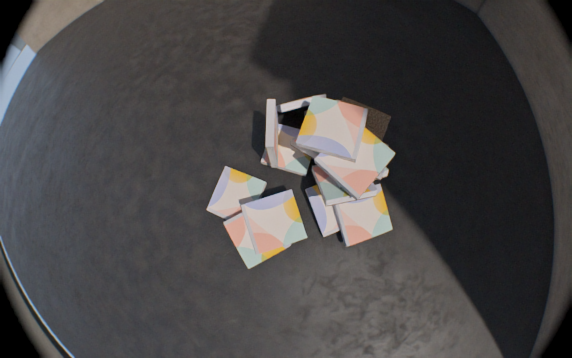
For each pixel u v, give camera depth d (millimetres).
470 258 391
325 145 338
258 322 363
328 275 396
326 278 394
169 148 478
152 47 614
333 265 402
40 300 276
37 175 450
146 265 390
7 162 476
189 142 482
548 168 473
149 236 411
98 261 379
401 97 530
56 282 329
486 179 457
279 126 476
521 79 626
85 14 1024
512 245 388
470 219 423
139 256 395
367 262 402
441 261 395
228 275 393
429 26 682
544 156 495
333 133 341
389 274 392
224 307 371
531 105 580
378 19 658
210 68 557
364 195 356
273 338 352
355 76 547
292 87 530
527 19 381
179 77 551
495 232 407
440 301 363
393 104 521
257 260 384
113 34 702
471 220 422
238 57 569
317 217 412
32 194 421
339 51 579
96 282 359
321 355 338
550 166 457
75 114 534
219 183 435
